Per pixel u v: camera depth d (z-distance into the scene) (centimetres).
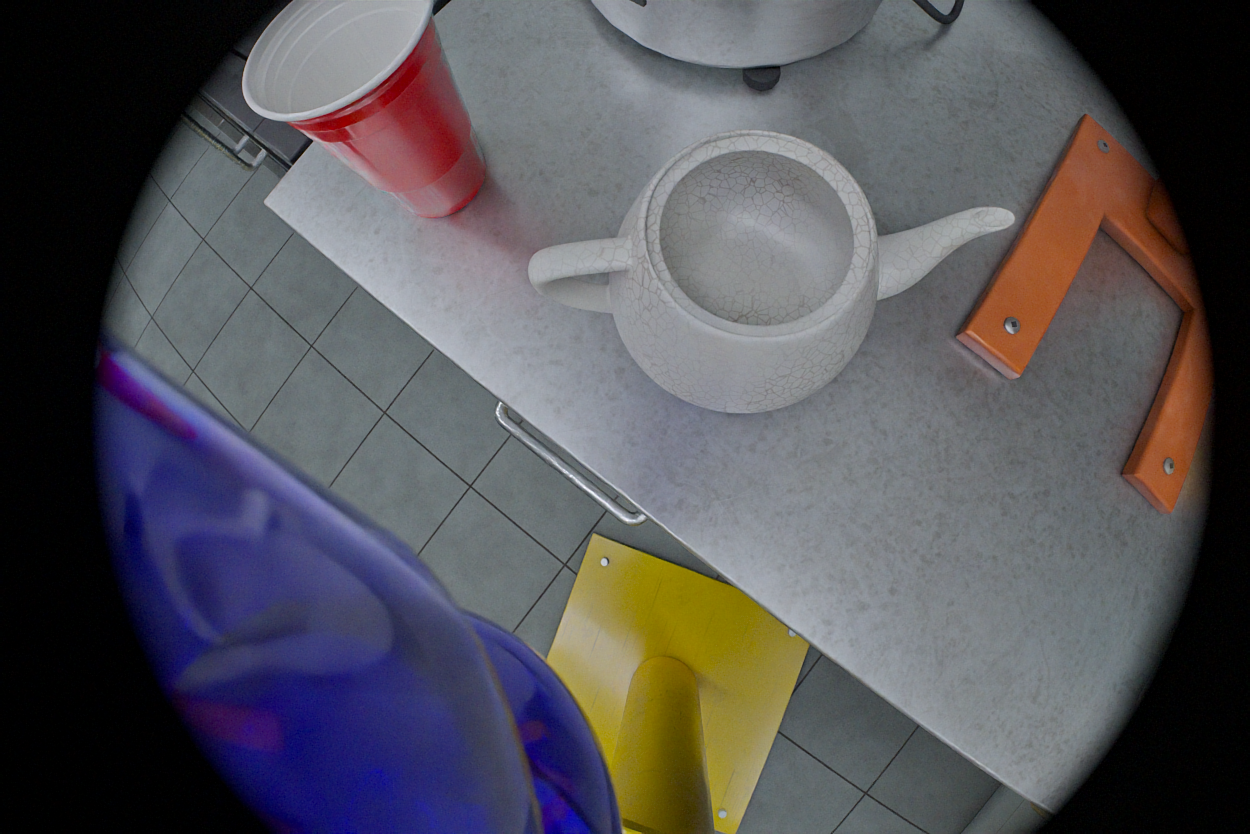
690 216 26.4
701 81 29.0
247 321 125.6
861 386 26.2
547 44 29.9
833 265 25.4
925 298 26.7
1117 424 25.3
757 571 25.3
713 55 26.8
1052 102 28.0
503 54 29.9
